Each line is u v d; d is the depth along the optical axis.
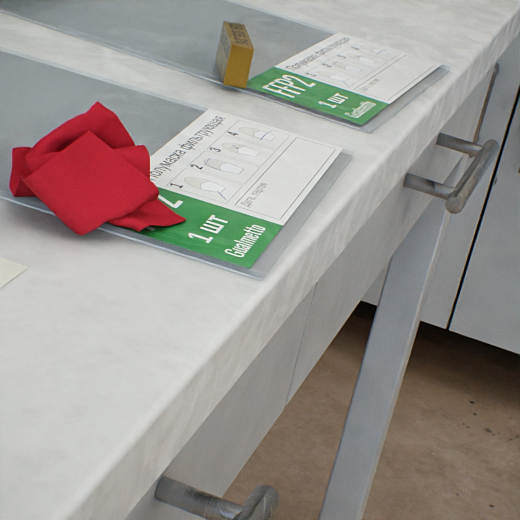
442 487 1.992
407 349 1.322
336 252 0.562
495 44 0.893
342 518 1.405
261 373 0.654
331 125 0.630
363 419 1.360
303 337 0.738
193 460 0.574
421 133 0.692
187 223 0.483
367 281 0.901
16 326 0.396
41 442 0.345
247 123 0.597
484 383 2.322
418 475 2.008
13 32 0.655
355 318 2.444
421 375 2.299
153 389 0.380
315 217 0.523
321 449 2.016
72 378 0.376
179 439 0.404
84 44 0.662
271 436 2.019
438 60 0.781
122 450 0.351
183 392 0.390
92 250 0.453
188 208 0.496
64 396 0.367
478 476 2.042
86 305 0.417
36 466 0.335
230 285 0.452
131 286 0.435
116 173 0.467
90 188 0.457
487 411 2.234
